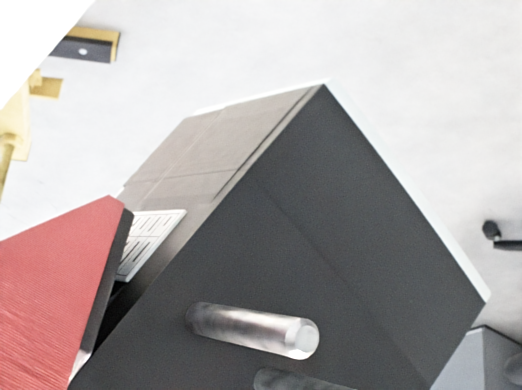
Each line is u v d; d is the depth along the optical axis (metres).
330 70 1.617
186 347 0.088
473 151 1.849
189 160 0.103
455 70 1.565
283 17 1.468
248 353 0.093
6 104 1.285
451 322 0.111
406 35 1.479
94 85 1.727
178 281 0.086
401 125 1.783
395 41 1.502
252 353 0.093
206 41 1.559
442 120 1.744
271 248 0.092
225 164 0.093
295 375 0.089
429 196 2.078
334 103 0.092
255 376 0.094
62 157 2.035
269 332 0.073
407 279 0.104
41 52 0.400
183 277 0.086
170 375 0.088
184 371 0.089
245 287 0.091
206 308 0.084
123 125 1.879
